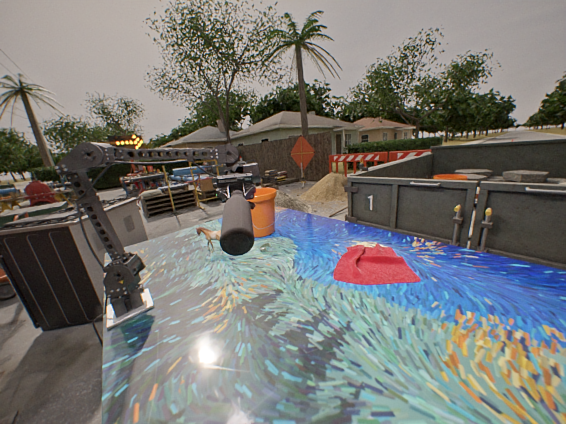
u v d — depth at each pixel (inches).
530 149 94.87
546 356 18.09
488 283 27.51
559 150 88.86
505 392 15.87
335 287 29.51
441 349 19.55
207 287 32.19
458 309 23.86
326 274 32.70
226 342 22.35
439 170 123.10
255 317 25.42
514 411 14.74
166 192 200.57
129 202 83.60
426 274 30.49
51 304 63.15
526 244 39.25
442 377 17.27
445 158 119.47
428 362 18.53
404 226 55.67
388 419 14.96
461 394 16.01
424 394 16.23
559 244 36.19
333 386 17.35
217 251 44.19
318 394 16.87
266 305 27.25
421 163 109.78
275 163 373.26
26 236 56.93
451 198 46.28
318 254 39.05
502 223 41.03
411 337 21.02
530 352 18.54
